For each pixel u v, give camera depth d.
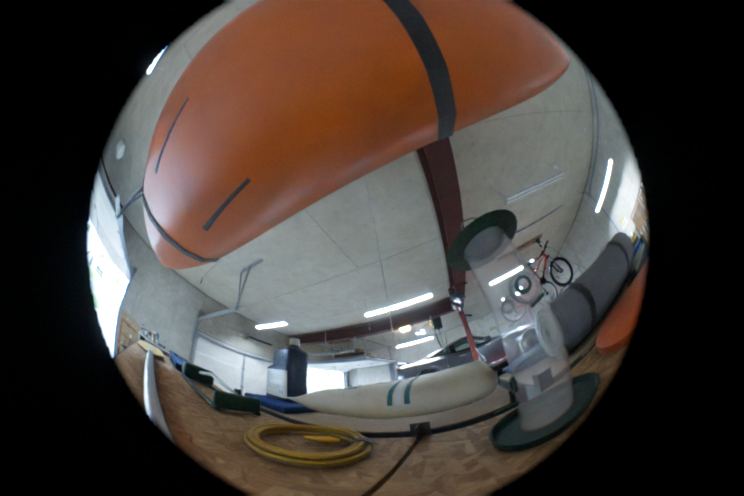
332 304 3.116
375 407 0.293
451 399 0.242
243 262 2.094
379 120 0.302
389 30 0.140
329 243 1.991
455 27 0.111
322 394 0.374
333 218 1.747
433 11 0.086
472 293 3.573
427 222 1.897
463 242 0.227
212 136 0.230
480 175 1.488
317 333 4.330
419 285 2.896
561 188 1.546
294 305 3.085
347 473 0.062
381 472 0.064
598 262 0.176
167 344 1.262
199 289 2.624
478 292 3.607
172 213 0.327
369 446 0.129
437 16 0.096
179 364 0.286
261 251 1.976
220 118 0.209
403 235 2.008
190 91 0.127
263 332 3.919
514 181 1.526
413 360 5.732
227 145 0.260
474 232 0.214
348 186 1.512
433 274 2.693
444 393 0.259
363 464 0.085
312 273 2.374
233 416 0.157
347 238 1.961
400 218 1.826
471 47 0.146
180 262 0.547
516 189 1.607
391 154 0.406
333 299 2.971
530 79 0.168
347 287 2.707
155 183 0.237
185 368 0.254
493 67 0.175
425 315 3.530
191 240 0.436
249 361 2.988
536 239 2.344
